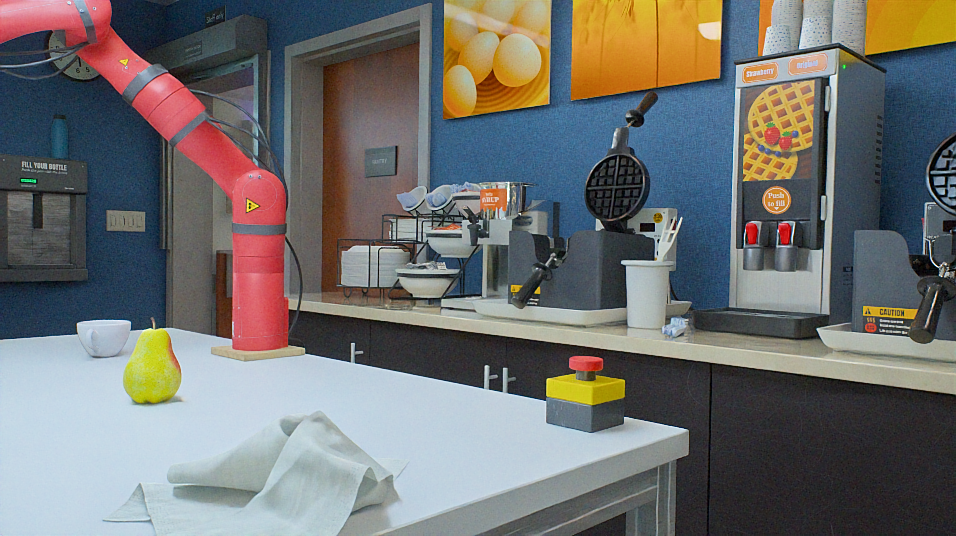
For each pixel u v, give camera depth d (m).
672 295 2.180
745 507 1.308
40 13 1.251
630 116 1.953
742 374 1.308
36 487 0.654
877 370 1.140
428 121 2.866
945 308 1.227
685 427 1.383
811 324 1.472
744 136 1.643
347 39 3.204
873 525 1.170
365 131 3.400
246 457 0.604
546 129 2.492
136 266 4.318
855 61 1.603
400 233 2.527
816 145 1.541
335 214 3.562
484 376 1.680
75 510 0.600
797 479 1.247
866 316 1.306
